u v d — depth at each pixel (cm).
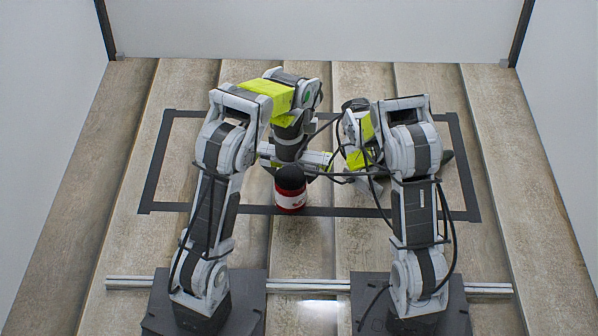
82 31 147.2
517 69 164.1
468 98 156.9
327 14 157.8
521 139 146.5
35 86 122.6
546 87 143.7
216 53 166.7
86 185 135.5
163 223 128.3
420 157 91.6
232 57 167.5
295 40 163.4
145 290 116.7
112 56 165.7
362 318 107.3
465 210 131.2
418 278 97.2
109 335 110.5
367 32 161.3
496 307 115.0
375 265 121.3
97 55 157.9
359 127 110.7
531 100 153.3
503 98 157.0
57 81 133.2
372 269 120.7
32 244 122.6
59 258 122.0
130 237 125.7
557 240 125.8
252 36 162.8
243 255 122.8
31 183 121.6
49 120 129.5
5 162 111.1
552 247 124.6
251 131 93.2
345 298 116.1
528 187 135.9
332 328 111.7
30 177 121.2
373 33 161.4
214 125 94.2
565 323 112.7
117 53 166.2
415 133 92.6
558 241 125.7
